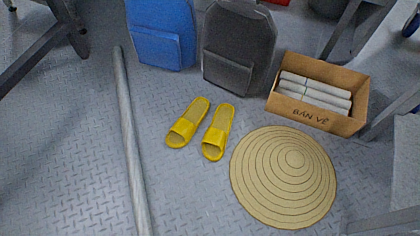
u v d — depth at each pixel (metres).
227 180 0.946
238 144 1.013
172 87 1.148
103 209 0.886
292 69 1.160
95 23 1.346
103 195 0.910
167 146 1.008
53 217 0.869
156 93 1.131
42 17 1.365
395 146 0.784
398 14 1.433
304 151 0.872
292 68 1.155
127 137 0.969
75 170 0.952
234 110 1.095
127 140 0.963
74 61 1.214
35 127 1.037
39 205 0.887
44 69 1.188
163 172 0.956
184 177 0.948
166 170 0.960
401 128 0.815
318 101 1.064
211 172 0.960
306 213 0.856
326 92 1.105
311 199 0.854
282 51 1.269
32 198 0.898
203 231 0.858
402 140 0.794
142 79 1.167
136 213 0.838
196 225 0.867
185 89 1.144
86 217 0.872
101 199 0.903
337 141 1.032
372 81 1.188
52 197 0.902
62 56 1.229
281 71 1.163
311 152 0.905
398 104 0.819
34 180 0.930
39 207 0.884
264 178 0.865
